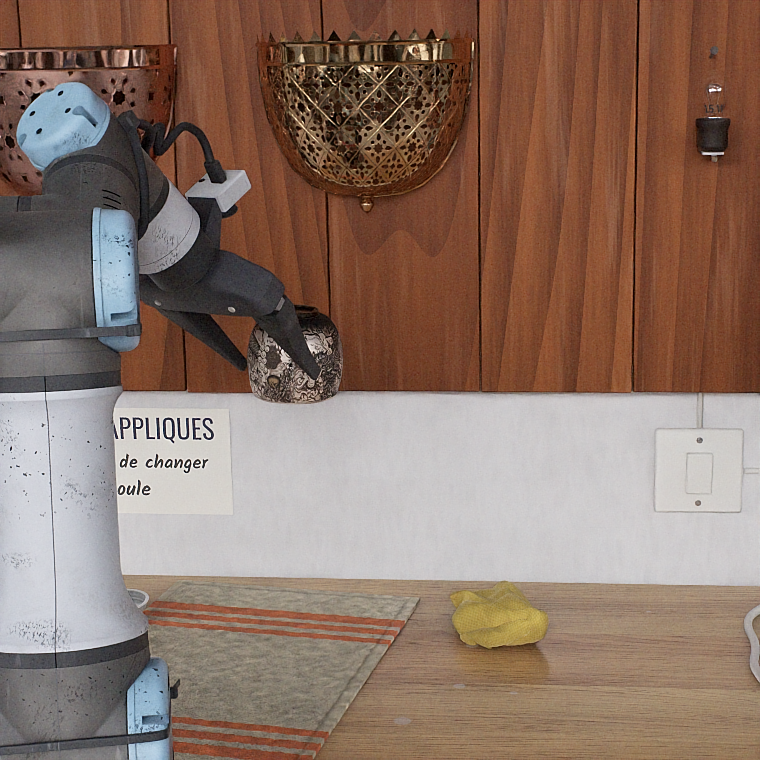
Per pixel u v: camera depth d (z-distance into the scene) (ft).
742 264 4.489
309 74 4.302
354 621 4.442
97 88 4.371
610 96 4.428
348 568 4.905
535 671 4.097
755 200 4.446
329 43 4.252
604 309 4.562
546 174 4.496
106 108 3.414
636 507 4.760
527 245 4.546
